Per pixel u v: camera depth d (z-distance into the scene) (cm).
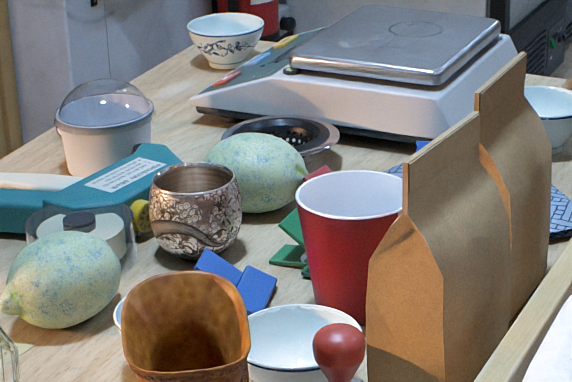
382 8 149.7
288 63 140.2
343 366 84.0
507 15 351.0
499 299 96.3
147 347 80.8
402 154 135.4
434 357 91.1
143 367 78.3
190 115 144.8
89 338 103.5
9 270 102.5
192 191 117.0
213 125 142.2
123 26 300.7
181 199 109.8
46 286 100.3
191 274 82.8
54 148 137.0
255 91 137.4
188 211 110.1
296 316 98.0
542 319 88.2
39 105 292.8
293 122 134.2
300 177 120.8
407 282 89.6
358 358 84.4
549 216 109.8
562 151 136.6
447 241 88.7
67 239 102.2
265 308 107.8
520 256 103.7
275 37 337.1
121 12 298.6
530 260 106.1
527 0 398.5
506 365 83.2
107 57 297.4
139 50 309.3
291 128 133.9
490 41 143.9
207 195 110.1
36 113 294.2
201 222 110.6
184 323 83.3
